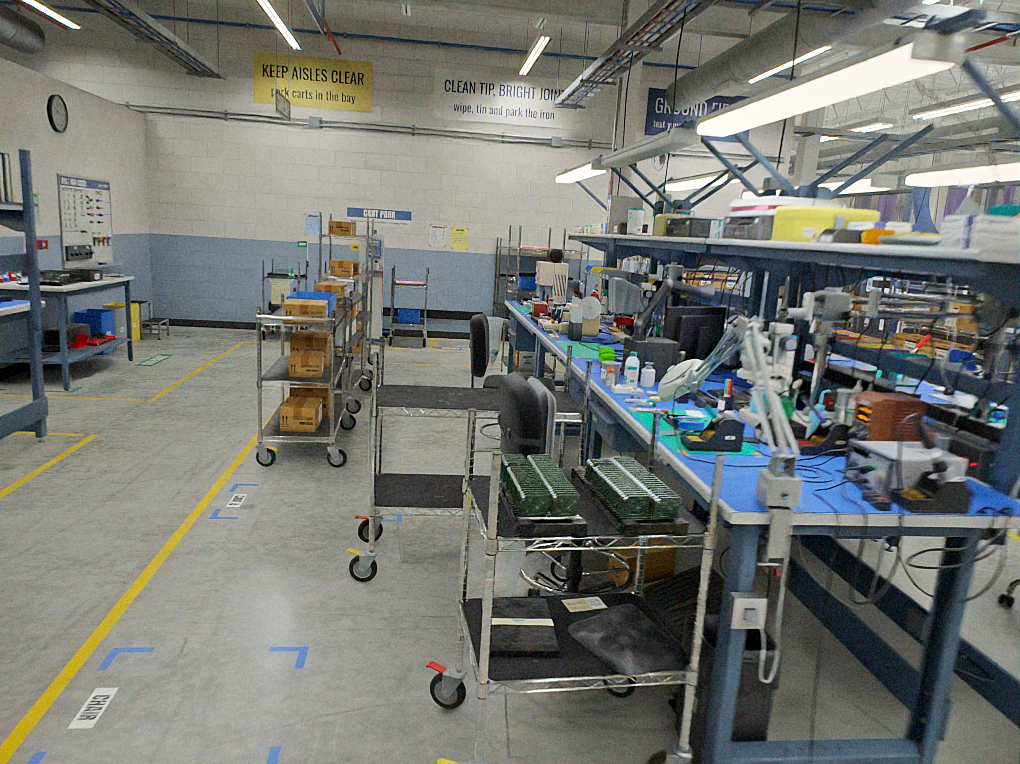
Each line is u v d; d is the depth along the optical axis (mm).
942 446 2259
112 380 6697
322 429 4829
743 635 1995
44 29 9147
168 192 9711
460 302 10456
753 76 7661
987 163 2955
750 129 10395
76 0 9119
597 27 9874
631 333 4813
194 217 9813
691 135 3623
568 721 2400
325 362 5057
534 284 7348
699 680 2168
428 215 10149
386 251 10189
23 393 6046
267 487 4300
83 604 2914
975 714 2576
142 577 3156
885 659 2406
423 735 2290
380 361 3464
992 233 1870
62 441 4891
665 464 2472
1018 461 2165
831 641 2998
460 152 10019
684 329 3773
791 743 2170
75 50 9234
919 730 2232
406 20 9590
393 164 9954
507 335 10629
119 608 2901
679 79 9442
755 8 5525
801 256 2707
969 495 1959
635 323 3483
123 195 8907
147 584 3101
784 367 3178
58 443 4845
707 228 3889
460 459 5054
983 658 2382
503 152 10083
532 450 2538
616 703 2509
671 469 2444
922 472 2027
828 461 2390
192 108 9527
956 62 1852
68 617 2816
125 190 8961
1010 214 1920
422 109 9846
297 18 9441
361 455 5002
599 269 6517
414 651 2738
